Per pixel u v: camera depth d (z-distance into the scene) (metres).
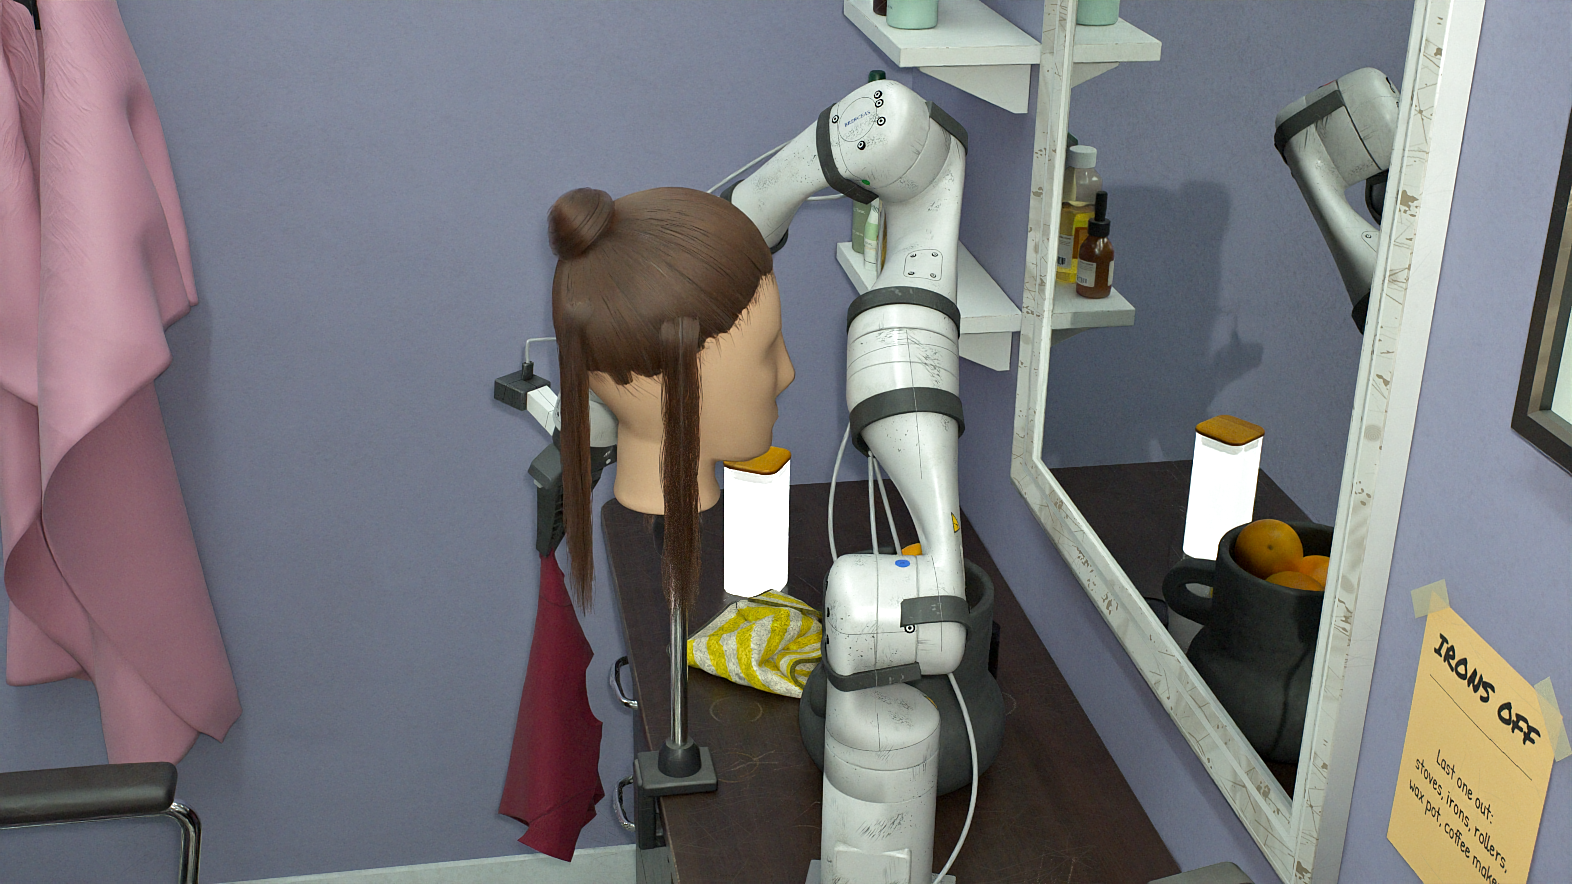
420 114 2.331
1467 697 1.149
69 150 2.069
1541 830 1.082
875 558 1.429
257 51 2.265
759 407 1.565
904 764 1.448
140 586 2.343
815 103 2.417
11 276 2.134
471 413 2.504
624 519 2.253
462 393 2.490
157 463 2.328
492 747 2.720
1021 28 1.961
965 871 1.634
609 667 2.701
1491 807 1.129
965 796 1.737
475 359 2.474
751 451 1.591
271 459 2.479
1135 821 1.706
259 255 2.366
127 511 2.304
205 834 2.692
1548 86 1.033
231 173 2.318
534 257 2.432
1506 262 1.084
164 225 2.160
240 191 2.329
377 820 2.734
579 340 1.496
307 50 2.275
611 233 1.497
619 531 2.223
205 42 2.250
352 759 2.686
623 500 1.604
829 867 1.512
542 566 1.980
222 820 2.688
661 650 1.971
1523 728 1.090
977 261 2.166
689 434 1.517
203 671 2.456
